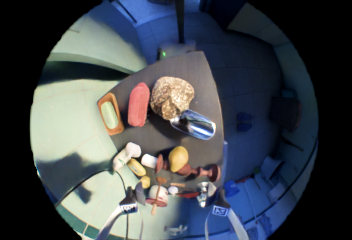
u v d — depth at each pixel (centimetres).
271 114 61.5
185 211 90.6
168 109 19.3
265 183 72.4
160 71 20.5
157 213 37.8
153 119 25.8
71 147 11.4
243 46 41.5
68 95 10.5
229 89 65.2
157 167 24.0
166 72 20.6
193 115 22.3
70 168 8.5
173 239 27.8
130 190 7.7
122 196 23.9
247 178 102.4
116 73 39.1
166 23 41.7
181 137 27.2
